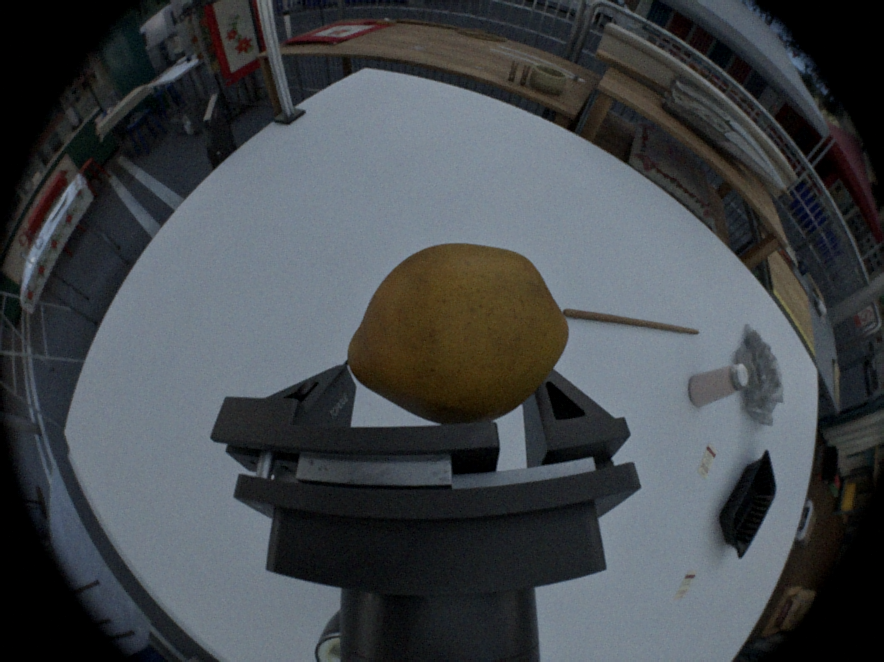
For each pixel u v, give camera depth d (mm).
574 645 243
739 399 398
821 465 1074
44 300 949
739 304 479
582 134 668
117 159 1654
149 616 452
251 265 401
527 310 80
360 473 68
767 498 290
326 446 71
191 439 305
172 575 212
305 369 359
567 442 93
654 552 300
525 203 482
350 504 60
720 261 514
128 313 349
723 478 343
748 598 221
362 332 97
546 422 100
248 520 282
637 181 558
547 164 530
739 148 432
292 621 234
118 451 265
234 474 301
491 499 60
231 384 341
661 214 529
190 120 1489
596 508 66
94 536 533
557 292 427
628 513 324
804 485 324
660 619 247
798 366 454
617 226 492
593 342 406
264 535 279
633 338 415
